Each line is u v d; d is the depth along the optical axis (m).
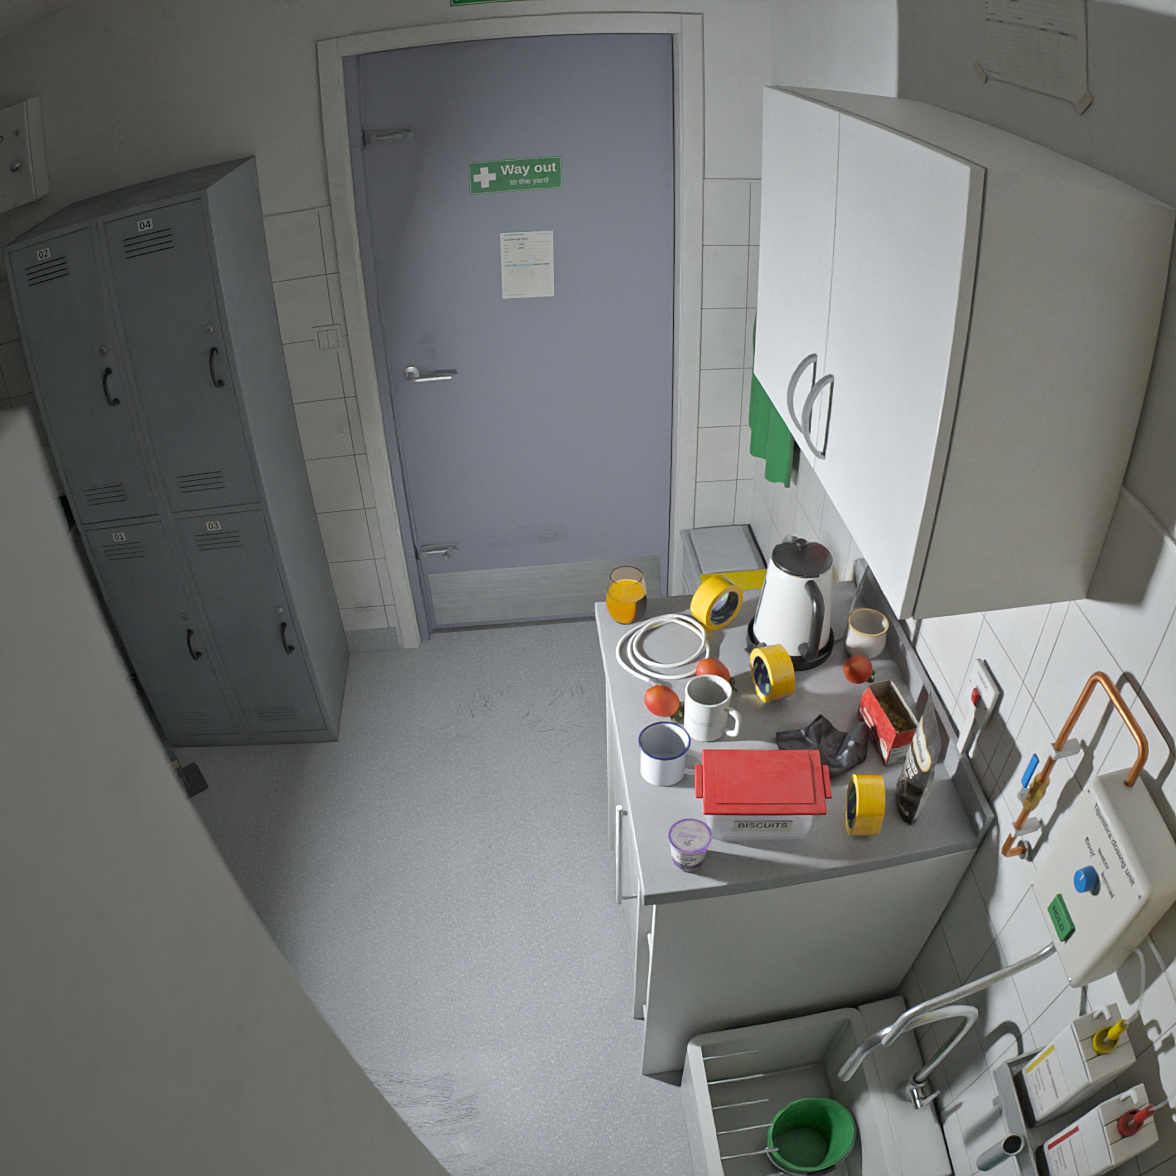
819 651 1.719
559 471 2.877
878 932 1.520
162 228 1.728
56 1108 0.106
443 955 2.165
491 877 2.374
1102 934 0.842
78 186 1.995
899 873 1.386
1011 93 0.995
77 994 0.129
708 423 2.727
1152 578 0.888
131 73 1.818
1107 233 0.733
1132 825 0.839
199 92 1.907
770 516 2.693
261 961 0.237
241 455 2.125
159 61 1.817
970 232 0.737
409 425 2.720
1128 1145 0.668
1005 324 0.799
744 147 2.195
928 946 1.589
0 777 0.120
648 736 1.524
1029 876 1.199
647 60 2.084
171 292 1.832
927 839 1.368
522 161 2.246
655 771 1.480
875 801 1.328
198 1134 0.161
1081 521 0.966
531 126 2.184
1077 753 1.055
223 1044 0.193
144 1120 0.137
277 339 2.354
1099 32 0.729
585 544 3.062
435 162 2.220
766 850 1.380
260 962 0.236
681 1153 1.683
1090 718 1.042
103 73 1.793
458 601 3.157
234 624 2.450
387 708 2.916
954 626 1.485
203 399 2.016
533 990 2.080
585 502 2.959
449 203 2.301
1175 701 0.843
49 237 1.675
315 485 2.720
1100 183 0.742
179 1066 0.164
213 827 2.491
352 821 2.532
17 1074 0.098
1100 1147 0.695
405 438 2.746
